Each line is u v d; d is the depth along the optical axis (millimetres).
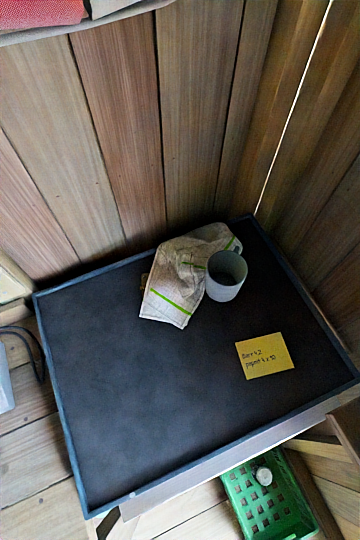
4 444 609
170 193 665
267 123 535
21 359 685
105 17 267
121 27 366
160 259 720
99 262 784
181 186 660
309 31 417
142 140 518
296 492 1188
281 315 653
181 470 522
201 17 392
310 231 679
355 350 680
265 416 565
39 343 701
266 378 596
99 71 398
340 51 409
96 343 637
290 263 780
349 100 470
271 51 461
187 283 656
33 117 414
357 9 367
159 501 537
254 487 1273
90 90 414
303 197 658
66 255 700
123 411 577
